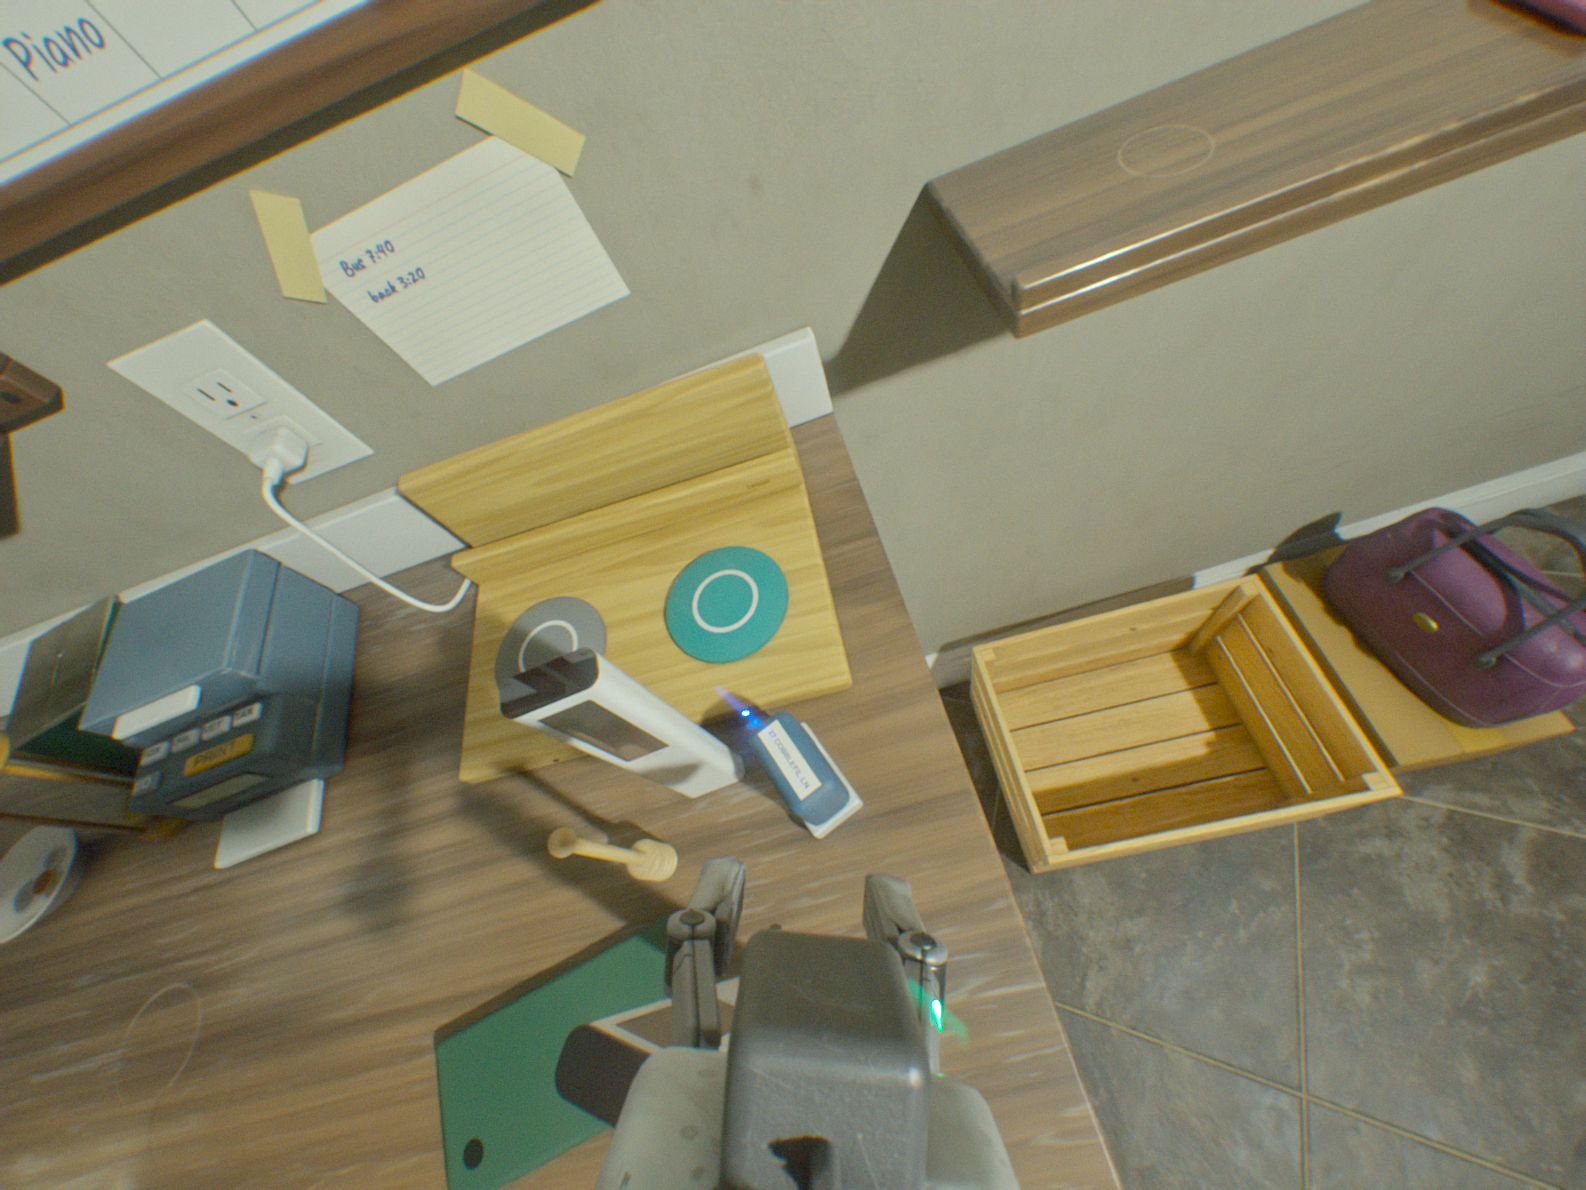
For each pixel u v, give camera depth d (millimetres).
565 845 261
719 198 345
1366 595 808
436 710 449
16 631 512
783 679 368
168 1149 353
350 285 340
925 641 957
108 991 412
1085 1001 862
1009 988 285
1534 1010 746
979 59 315
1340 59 314
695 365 435
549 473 423
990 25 304
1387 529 767
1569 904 780
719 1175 67
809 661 369
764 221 361
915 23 297
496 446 406
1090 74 332
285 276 329
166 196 291
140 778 406
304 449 403
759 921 326
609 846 297
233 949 402
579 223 338
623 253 359
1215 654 984
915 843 324
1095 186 318
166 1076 374
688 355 427
